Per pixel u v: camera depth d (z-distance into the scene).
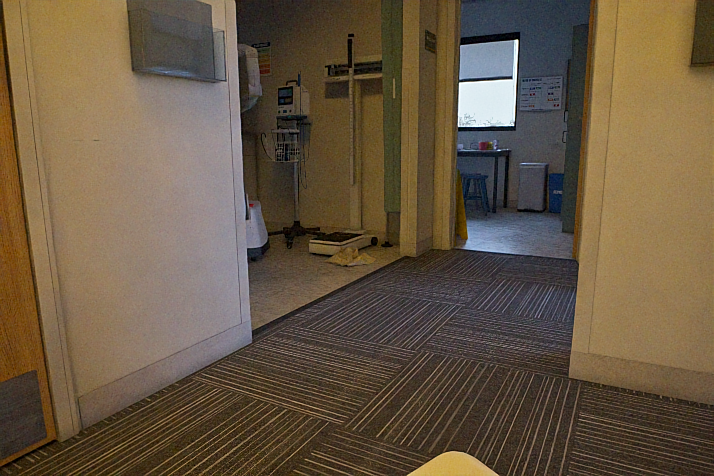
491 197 6.461
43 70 1.216
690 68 1.382
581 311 1.644
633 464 1.225
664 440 1.323
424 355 1.897
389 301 2.560
